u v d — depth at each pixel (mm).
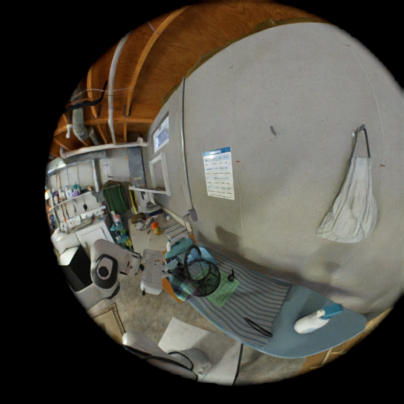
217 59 343
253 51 244
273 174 402
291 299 308
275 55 215
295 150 331
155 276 235
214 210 669
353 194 204
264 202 457
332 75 150
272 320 232
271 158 389
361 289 204
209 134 529
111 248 166
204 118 519
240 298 355
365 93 106
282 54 199
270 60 237
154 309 563
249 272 505
